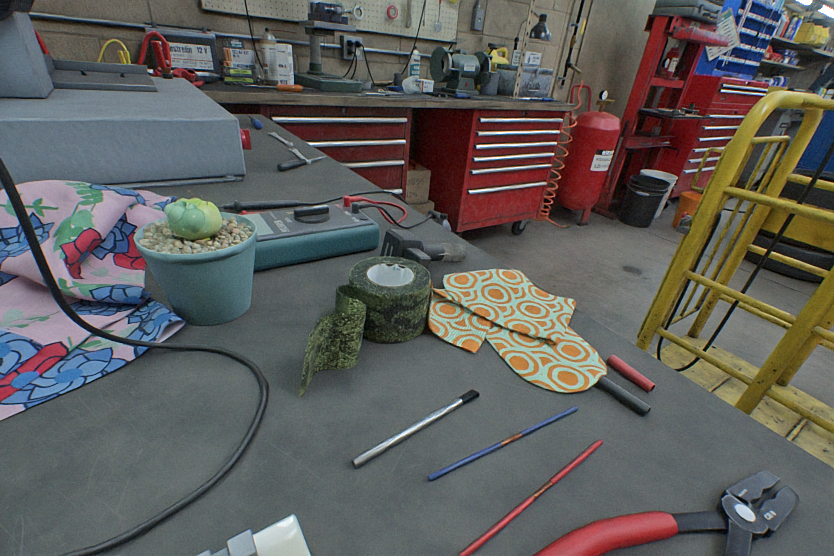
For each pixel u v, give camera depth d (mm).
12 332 282
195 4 1712
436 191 2519
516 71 2365
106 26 1595
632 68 3483
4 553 185
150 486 219
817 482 261
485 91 2402
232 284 329
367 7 2071
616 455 265
